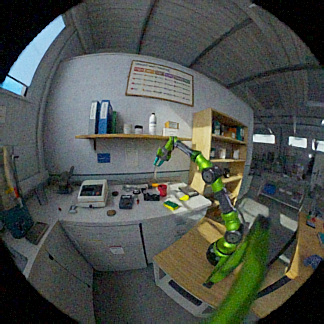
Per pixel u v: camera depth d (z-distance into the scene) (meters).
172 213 0.652
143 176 1.156
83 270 0.336
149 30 0.781
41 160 0.551
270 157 5.431
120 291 0.372
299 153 2.785
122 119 0.940
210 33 0.712
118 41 0.919
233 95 1.492
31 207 0.261
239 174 1.499
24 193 0.262
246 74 1.556
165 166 1.236
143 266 0.697
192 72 1.093
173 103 1.107
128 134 0.760
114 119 0.743
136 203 0.743
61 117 0.642
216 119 1.258
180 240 0.508
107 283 0.416
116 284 0.441
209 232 0.558
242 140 1.347
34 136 0.422
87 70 0.610
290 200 1.339
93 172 0.924
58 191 0.598
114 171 1.017
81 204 0.537
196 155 0.441
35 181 0.429
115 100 0.860
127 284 0.479
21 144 0.250
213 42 0.933
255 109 3.438
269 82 1.521
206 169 0.388
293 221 0.821
